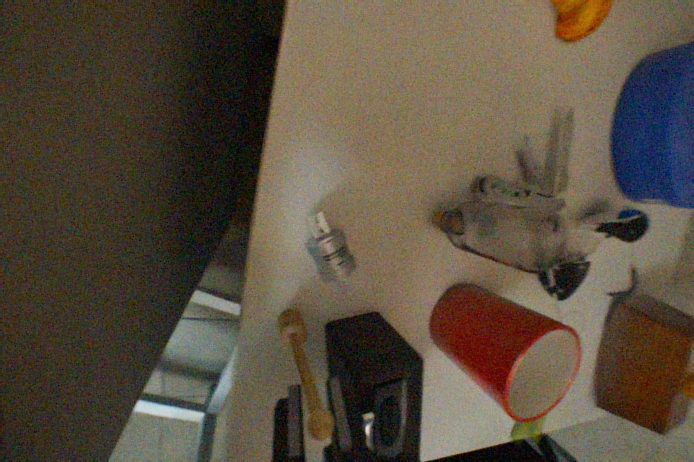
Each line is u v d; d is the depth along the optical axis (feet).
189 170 0.836
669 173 0.884
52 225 0.268
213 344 3.047
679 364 1.013
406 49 0.676
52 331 0.287
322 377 0.784
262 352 0.707
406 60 0.682
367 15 0.628
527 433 1.214
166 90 0.534
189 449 3.191
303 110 0.625
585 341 1.227
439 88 0.727
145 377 0.646
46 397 0.286
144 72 0.424
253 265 0.656
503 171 0.858
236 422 0.722
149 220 0.551
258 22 2.231
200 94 0.822
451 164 0.787
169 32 0.496
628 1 0.907
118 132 0.375
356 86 0.654
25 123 0.216
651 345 1.090
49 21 0.222
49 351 0.285
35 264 0.251
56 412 0.306
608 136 1.002
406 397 0.581
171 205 0.696
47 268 0.268
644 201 1.070
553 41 0.827
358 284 0.762
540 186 0.927
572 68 0.875
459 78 0.741
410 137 0.727
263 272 0.668
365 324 0.725
